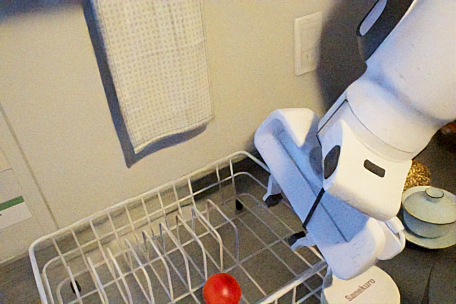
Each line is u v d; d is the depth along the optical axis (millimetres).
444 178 798
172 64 599
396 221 358
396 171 334
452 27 267
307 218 420
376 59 323
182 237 728
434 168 828
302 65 824
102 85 615
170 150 741
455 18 266
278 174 454
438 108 295
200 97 652
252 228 730
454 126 846
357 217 373
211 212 779
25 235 653
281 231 717
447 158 853
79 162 650
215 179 820
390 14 333
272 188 480
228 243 704
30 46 536
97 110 628
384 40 339
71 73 581
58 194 654
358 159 325
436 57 277
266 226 700
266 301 459
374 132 324
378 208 315
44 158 614
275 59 785
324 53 854
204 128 762
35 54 544
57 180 642
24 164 601
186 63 605
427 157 863
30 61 544
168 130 651
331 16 818
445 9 271
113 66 551
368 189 315
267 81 799
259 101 811
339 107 347
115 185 707
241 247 693
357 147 331
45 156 614
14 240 646
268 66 783
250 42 734
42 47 545
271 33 752
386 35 336
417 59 286
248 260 667
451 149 859
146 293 602
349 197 315
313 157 412
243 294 611
